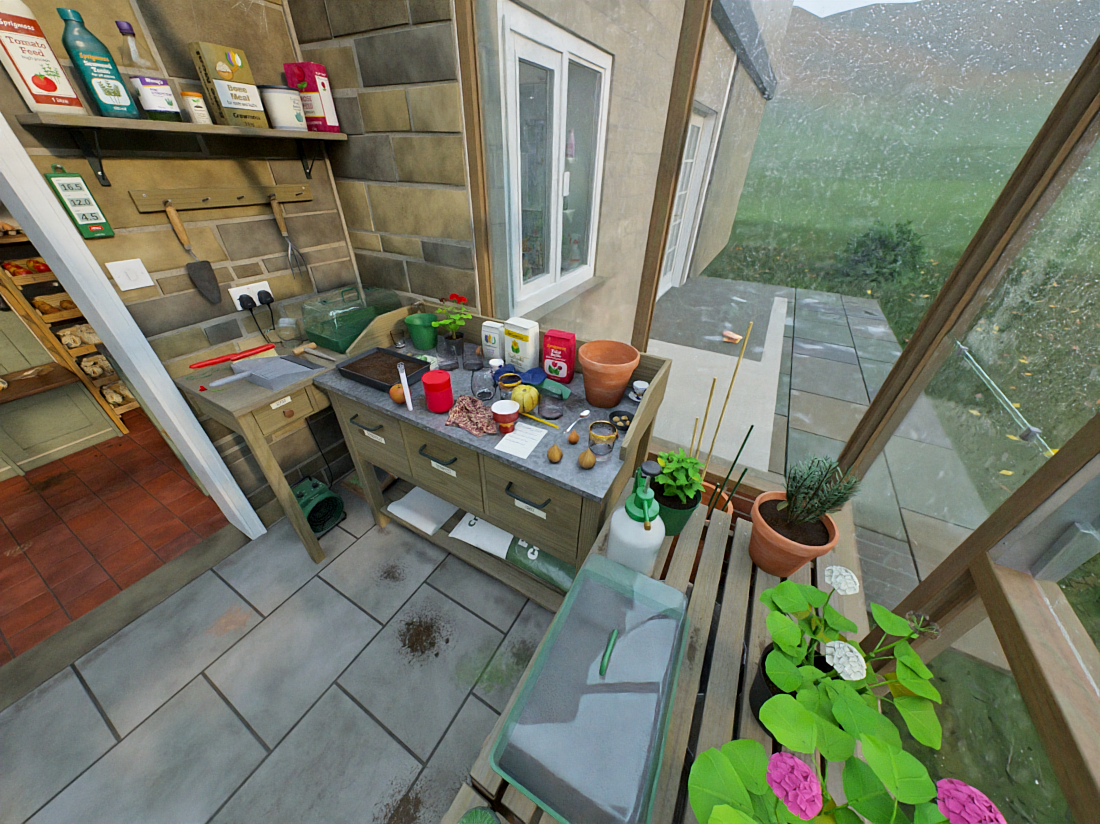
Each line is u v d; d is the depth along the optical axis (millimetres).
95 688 1349
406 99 1343
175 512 2004
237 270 1502
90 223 1136
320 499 1783
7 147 994
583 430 1178
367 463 1712
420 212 1548
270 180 1511
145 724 1265
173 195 1271
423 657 1436
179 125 1125
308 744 1224
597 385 1222
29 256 2252
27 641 1477
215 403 1289
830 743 424
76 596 1625
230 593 1638
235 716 1283
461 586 1673
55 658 1425
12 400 2096
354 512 2014
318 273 1773
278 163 1517
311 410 1505
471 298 1637
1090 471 445
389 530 1919
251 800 1119
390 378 1366
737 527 971
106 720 1276
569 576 1475
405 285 1804
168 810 1102
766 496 874
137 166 1202
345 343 1597
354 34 1326
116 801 1118
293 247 1590
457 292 1659
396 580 1691
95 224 1145
